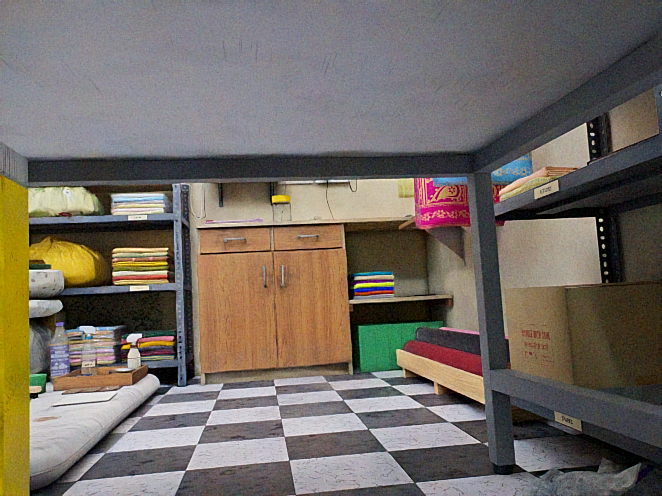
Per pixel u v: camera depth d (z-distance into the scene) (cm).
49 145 101.3
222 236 284.3
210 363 277.3
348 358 286.1
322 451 145.7
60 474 131.4
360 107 90.0
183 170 115.4
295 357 282.8
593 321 120.6
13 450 26.6
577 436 147.2
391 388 237.9
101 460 149.7
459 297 288.0
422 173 123.4
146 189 316.0
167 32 62.1
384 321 334.0
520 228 218.5
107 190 313.1
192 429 180.6
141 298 317.8
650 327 122.1
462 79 80.6
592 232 172.2
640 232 151.0
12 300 27.1
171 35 62.8
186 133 98.5
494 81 82.1
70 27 60.0
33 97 78.6
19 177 28.6
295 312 285.0
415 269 339.5
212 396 243.4
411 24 63.3
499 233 237.5
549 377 128.6
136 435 176.8
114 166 113.4
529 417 166.6
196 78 75.0
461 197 201.0
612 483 95.6
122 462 146.5
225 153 112.9
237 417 195.4
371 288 297.1
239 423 185.5
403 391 228.9
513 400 141.4
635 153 92.6
